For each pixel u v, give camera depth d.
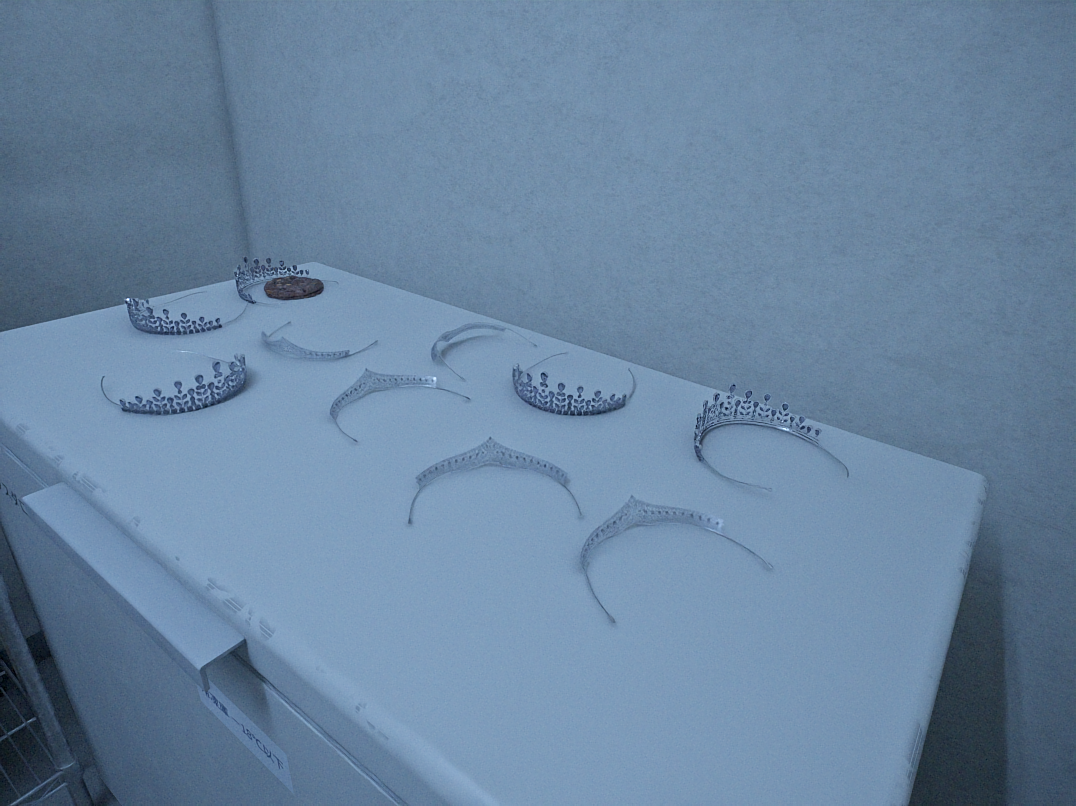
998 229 0.687
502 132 1.016
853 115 0.730
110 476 0.603
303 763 0.502
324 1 1.146
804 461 0.680
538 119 0.971
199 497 0.581
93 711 0.993
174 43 1.300
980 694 0.865
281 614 0.466
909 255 0.744
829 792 0.368
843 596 0.507
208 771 0.690
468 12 0.981
